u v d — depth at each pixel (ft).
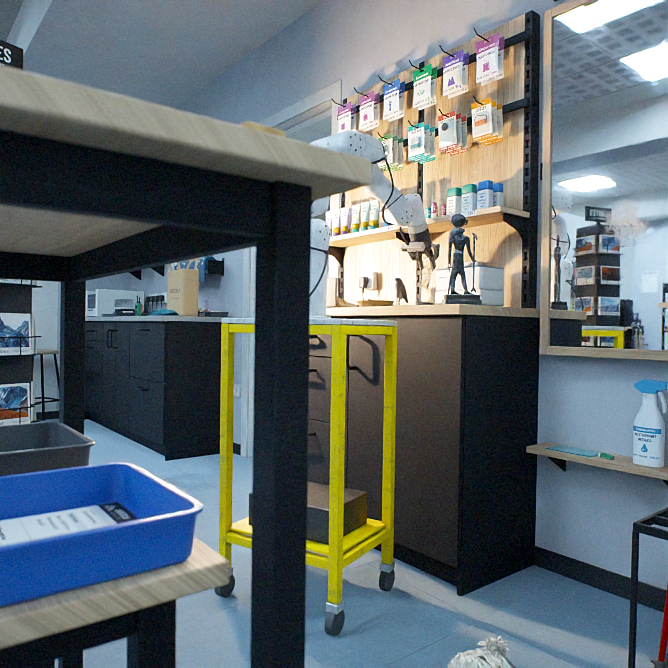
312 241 5.735
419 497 6.288
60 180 1.372
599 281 5.939
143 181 1.497
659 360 5.449
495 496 6.237
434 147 7.570
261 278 1.782
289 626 1.763
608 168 5.870
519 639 5.085
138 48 11.962
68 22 10.933
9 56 4.980
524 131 6.707
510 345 6.364
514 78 6.825
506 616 5.498
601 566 6.106
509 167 6.875
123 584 1.730
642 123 5.604
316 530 5.436
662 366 5.646
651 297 5.531
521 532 6.555
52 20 10.862
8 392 4.705
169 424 11.678
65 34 11.393
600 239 5.934
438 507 6.072
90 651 4.785
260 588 1.774
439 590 6.039
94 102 1.261
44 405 16.122
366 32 9.181
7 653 1.659
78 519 2.225
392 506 6.008
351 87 9.467
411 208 6.775
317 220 5.782
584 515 6.263
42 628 1.568
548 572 6.519
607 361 6.081
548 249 6.373
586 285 6.050
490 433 6.164
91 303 15.974
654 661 4.189
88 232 2.755
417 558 6.587
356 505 5.786
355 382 7.154
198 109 14.095
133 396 12.995
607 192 5.878
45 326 16.361
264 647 1.753
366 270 8.899
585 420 6.267
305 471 1.793
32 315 4.970
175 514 1.841
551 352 6.335
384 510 5.997
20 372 4.841
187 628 5.192
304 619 1.799
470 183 7.333
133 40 11.623
